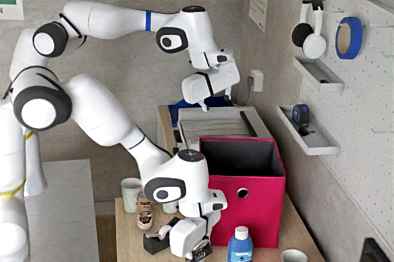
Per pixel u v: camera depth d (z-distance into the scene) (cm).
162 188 147.1
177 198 149.3
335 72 175.1
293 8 219.8
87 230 195.9
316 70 184.9
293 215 212.1
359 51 158.5
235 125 251.7
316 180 201.7
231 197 184.1
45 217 202.2
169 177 147.8
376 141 150.4
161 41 174.5
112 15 178.8
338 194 183.0
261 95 269.0
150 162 153.7
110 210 336.3
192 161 147.3
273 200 184.9
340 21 157.9
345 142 169.6
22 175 138.1
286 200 221.3
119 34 183.1
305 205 214.2
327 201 192.5
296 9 216.5
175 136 241.7
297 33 190.3
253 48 280.7
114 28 180.1
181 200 153.7
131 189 203.8
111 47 295.4
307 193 211.4
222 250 191.5
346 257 179.4
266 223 188.6
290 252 175.7
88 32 181.7
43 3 280.9
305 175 212.7
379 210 150.5
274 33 245.2
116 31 181.2
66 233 194.1
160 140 298.3
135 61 300.6
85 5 180.2
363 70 156.8
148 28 186.9
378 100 148.5
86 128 136.4
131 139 151.9
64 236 192.6
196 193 151.4
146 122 316.8
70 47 187.2
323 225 197.1
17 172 136.0
